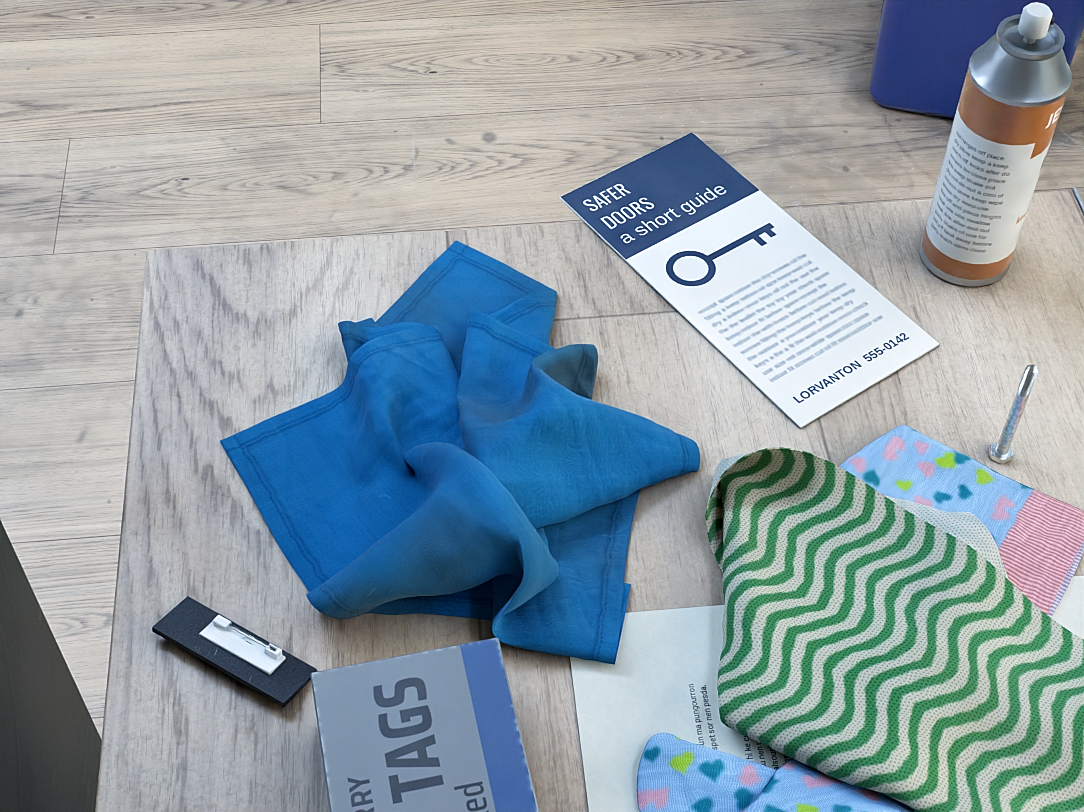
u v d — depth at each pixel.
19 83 2.401
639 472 0.759
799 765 0.668
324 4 2.530
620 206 0.896
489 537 0.691
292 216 2.215
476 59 2.442
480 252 0.873
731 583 0.718
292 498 0.763
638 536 0.752
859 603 0.712
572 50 2.457
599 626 0.712
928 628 0.698
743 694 0.676
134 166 2.281
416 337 0.814
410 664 0.650
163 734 0.684
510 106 2.370
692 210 0.894
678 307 0.846
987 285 0.859
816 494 0.747
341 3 2.532
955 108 2.322
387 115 2.356
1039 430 0.794
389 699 0.639
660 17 2.512
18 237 2.186
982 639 0.699
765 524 0.742
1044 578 0.734
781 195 2.246
